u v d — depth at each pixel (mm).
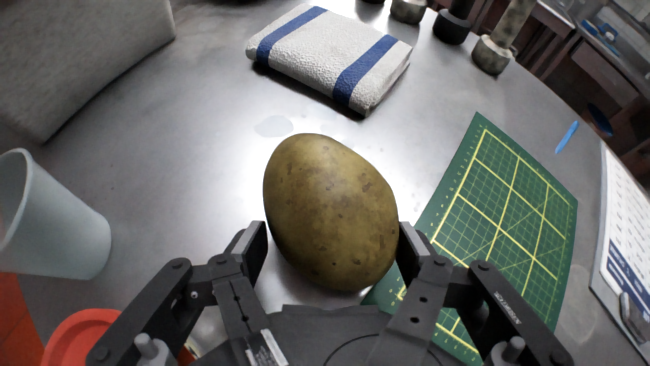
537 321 53
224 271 86
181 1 321
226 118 207
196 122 202
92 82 192
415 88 252
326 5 328
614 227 195
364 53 223
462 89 265
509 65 324
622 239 188
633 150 849
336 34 237
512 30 236
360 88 201
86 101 198
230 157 189
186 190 172
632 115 1029
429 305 63
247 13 300
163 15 221
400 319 59
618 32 822
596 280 162
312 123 213
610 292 156
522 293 156
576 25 780
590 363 125
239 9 306
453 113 241
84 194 157
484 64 288
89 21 148
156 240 152
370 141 210
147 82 222
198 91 220
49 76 141
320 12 255
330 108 223
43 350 567
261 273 153
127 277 136
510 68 320
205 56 246
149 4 195
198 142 193
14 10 82
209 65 239
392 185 193
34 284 113
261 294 146
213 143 194
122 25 184
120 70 218
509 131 243
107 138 185
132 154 181
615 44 874
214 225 163
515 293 68
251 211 171
